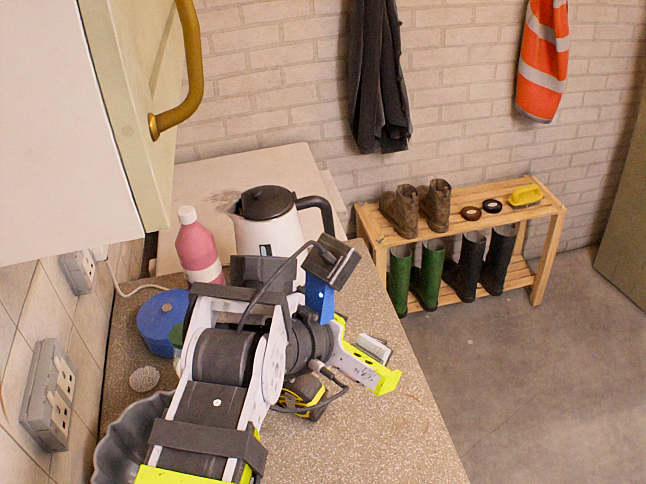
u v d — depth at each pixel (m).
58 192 0.308
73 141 0.289
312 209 1.419
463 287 2.052
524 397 1.824
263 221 0.929
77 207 0.318
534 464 1.601
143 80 0.328
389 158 1.896
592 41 1.733
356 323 0.997
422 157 1.924
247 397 0.345
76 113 0.279
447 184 1.739
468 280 2.005
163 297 1.003
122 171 0.310
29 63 0.252
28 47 0.246
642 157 1.851
